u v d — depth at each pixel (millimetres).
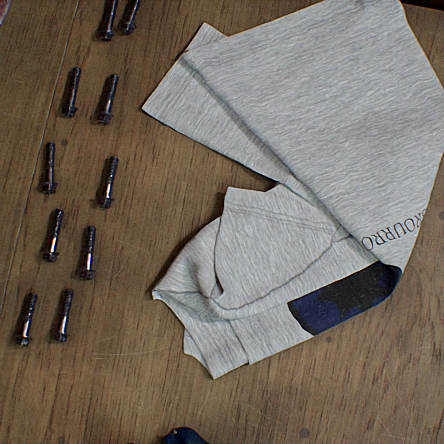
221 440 656
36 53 729
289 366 665
